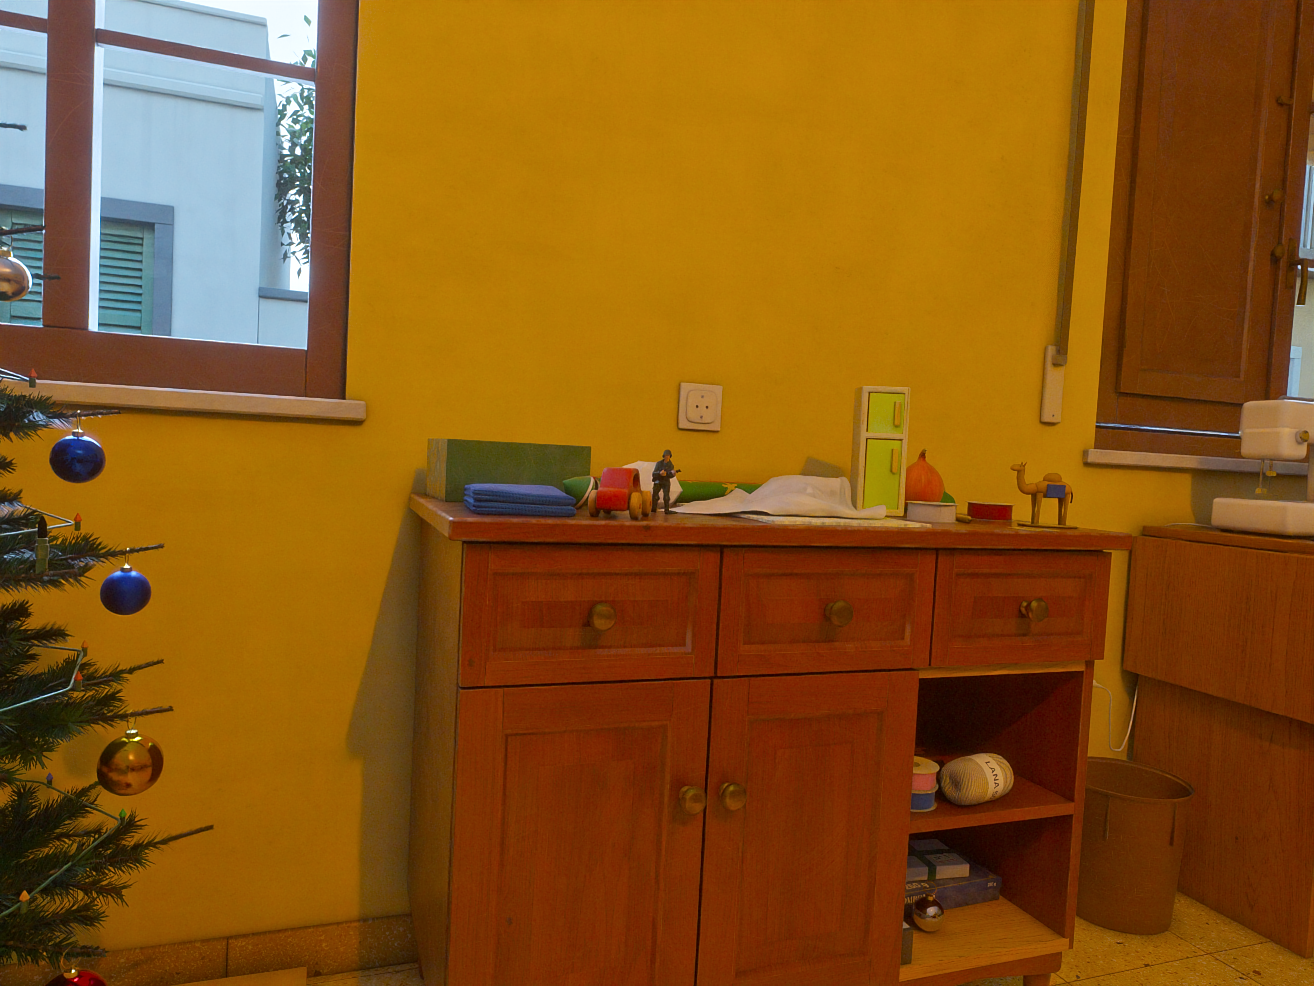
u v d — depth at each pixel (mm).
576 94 1505
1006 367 1850
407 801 1480
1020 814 1337
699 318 1607
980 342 1823
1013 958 1349
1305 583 1631
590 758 1078
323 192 1424
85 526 1295
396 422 1437
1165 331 2044
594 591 1069
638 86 1541
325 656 1421
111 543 1308
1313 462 1949
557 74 1492
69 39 1294
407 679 1468
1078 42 1863
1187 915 1789
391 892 1480
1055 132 1856
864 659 1203
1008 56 1804
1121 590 1998
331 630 1422
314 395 1438
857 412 1484
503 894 1057
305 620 1407
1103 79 1891
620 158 1538
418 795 1356
